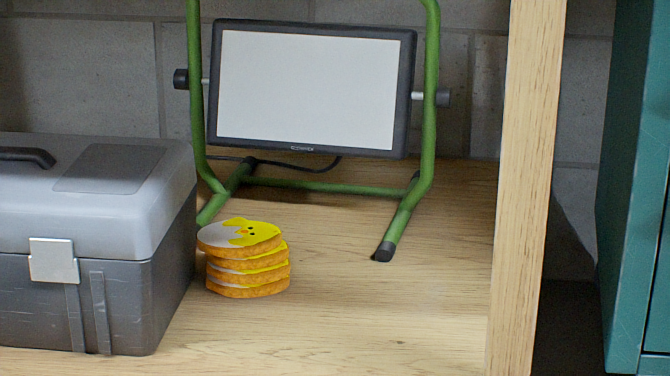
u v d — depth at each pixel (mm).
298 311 1258
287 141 1417
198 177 1594
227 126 1428
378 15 1586
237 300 1279
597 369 1505
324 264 1360
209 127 1435
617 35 1445
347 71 1388
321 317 1246
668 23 1064
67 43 1667
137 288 1125
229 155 1668
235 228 1288
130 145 1238
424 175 1435
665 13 1060
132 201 1109
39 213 1101
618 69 1398
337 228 1449
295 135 1414
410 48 1371
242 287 1276
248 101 1417
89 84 1691
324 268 1351
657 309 1200
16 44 1678
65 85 1697
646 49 1096
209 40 1636
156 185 1150
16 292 1143
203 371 1146
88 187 1134
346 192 1537
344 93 1393
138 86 1682
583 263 1714
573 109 1608
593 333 1590
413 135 1659
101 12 1639
